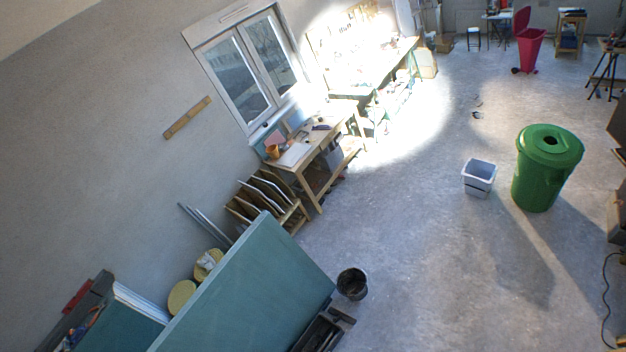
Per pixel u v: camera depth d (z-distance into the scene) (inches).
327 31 120.36
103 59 57.20
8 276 47.15
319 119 116.46
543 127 70.71
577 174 80.91
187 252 94.96
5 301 46.73
